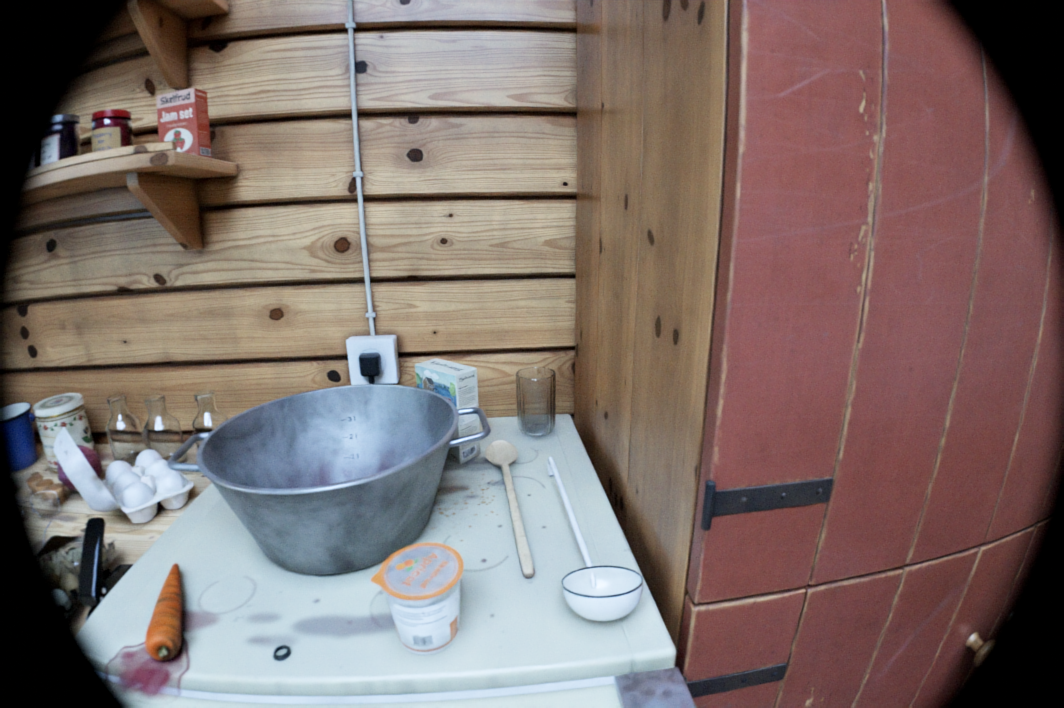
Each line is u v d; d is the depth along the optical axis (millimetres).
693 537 384
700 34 325
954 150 304
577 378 873
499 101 779
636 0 453
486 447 731
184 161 601
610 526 536
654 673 347
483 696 348
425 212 813
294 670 346
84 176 563
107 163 563
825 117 289
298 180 775
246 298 815
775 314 321
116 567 489
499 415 925
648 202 460
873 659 437
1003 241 328
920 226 317
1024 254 334
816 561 387
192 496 673
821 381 339
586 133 717
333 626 393
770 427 344
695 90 343
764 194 299
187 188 727
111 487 624
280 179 771
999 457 386
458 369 664
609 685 345
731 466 349
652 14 414
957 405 362
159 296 796
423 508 493
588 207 726
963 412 365
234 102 729
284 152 761
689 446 387
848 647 424
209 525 527
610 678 362
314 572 445
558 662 362
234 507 415
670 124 395
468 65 758
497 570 468
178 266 786
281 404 588
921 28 279
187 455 802
